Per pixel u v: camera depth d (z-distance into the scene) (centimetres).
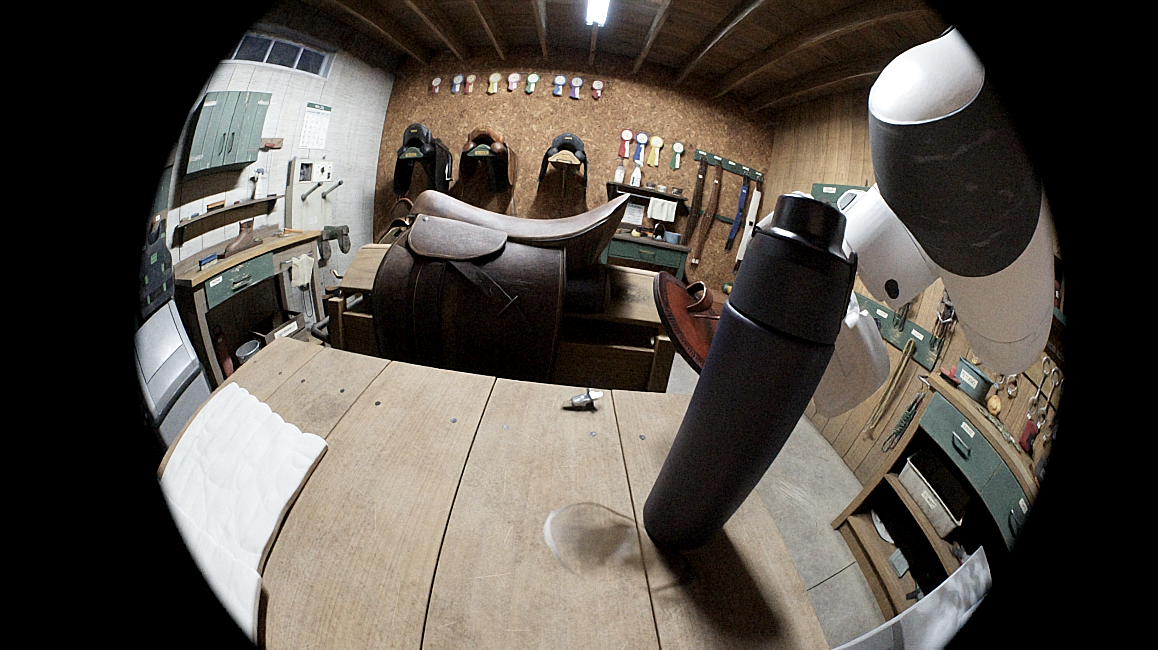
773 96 167.4
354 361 32.0
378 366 32.7
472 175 208.5
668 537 18.4
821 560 72.9
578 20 131.4
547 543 18.1
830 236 10.4
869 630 29.2
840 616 43.8
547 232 48.9
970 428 33.9
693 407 16.7
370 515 15.2
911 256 10.9
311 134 99.4
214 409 10.7
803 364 11.5
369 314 50.4
